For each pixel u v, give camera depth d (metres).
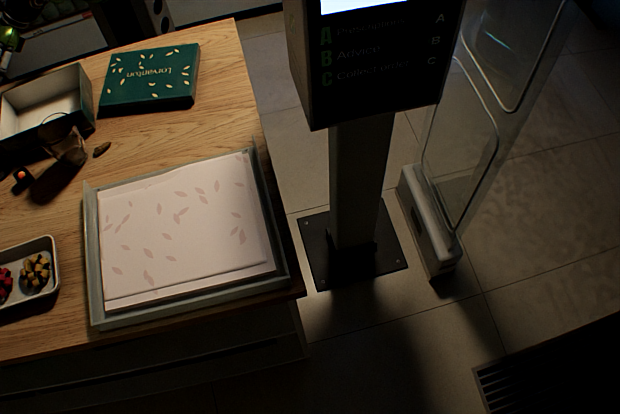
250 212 0.841
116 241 0.827
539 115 2.012
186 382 1.475
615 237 1.734
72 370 1.139
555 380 1.505
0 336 0.769
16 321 0.782
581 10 2.342
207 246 0.816
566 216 1.786
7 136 0.923
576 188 1.840
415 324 1.631
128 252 0.816
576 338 1.565
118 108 0.972
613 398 1.456
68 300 0.798
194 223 0.836
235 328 1.180
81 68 0.966
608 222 1.765
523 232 1.765
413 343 1.602
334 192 1.358
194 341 1.168
